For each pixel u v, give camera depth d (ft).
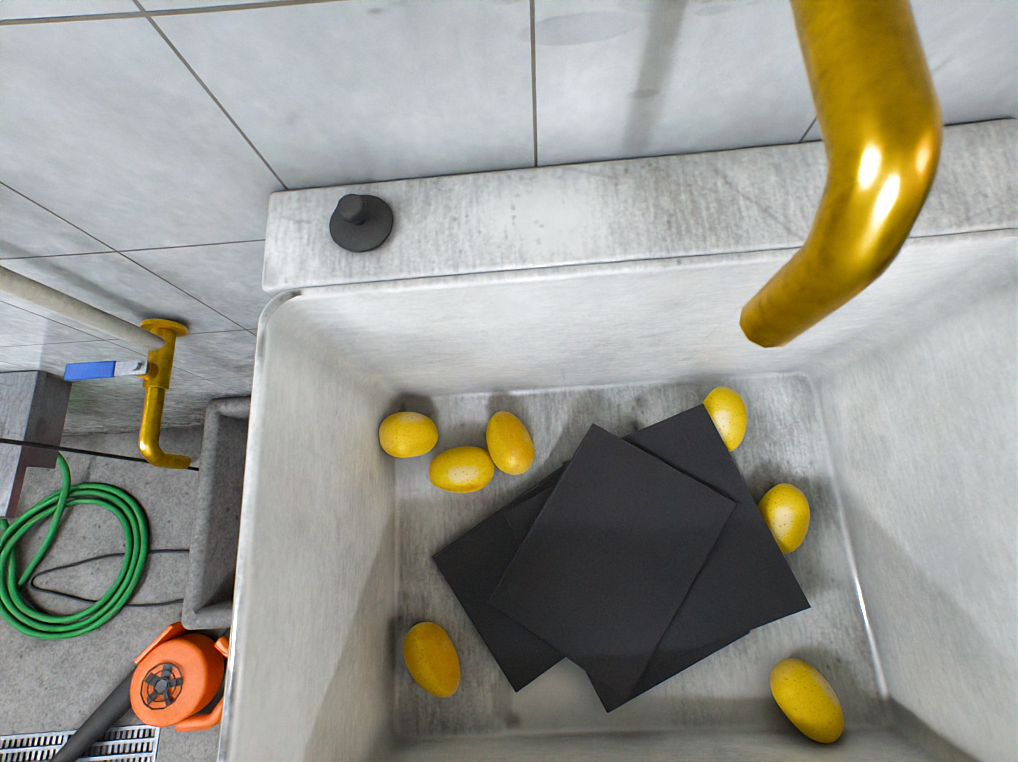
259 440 1.074
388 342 1.429
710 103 1.058
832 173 0.347
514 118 1.068
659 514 1.652
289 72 0.933
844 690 1.630
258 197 1.278
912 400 1.429
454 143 1.131
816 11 0.360
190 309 1.903
